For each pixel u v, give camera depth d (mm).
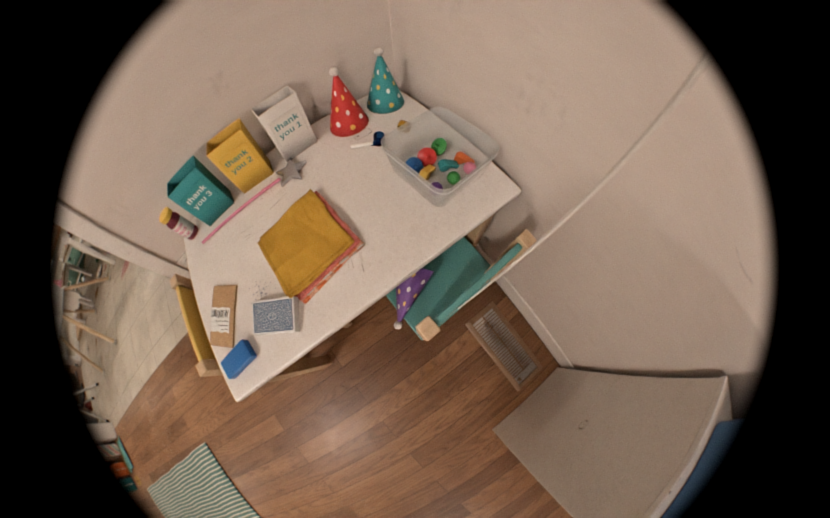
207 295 393
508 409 763
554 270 558
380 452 723
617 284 380
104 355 735
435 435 743
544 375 794
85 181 132
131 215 300
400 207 438
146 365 768
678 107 117
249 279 402
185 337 835
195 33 159
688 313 228
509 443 585
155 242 412
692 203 165
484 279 385
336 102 424
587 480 261
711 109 74
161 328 842
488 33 270
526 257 641
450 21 298
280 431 735
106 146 149
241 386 342
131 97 142
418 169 449
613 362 495
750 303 94
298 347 367
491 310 873
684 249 205
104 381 663
